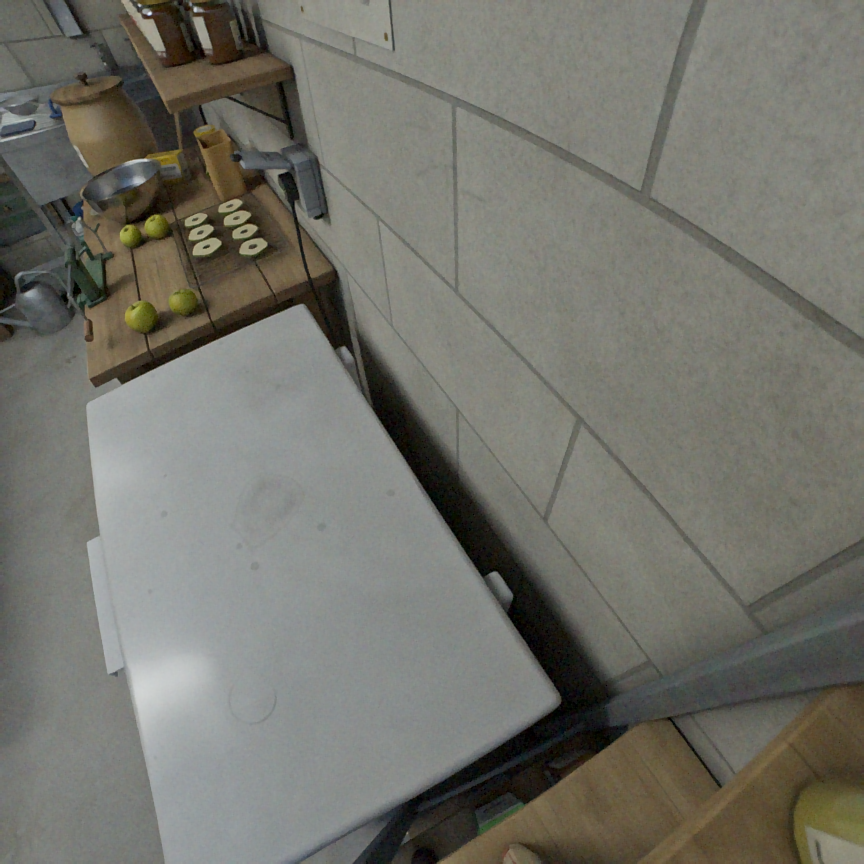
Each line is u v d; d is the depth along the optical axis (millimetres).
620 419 394
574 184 315
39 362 2264
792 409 238
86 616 1465
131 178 1338
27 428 1991
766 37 171
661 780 482
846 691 235
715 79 194
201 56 812
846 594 248
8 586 1534
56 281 2602
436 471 1054
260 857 459
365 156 620
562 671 860
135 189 1190
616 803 473
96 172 1352
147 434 826
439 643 600
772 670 281
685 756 494
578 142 291
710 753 471
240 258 1086
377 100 509
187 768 514
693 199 237
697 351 287
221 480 760
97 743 1232
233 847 465
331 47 545
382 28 419
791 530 270
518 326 479
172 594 650
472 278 519
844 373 203
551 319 421
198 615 631
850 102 158
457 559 665
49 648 1400
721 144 207
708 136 211
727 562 338
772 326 229
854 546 232
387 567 664
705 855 199
